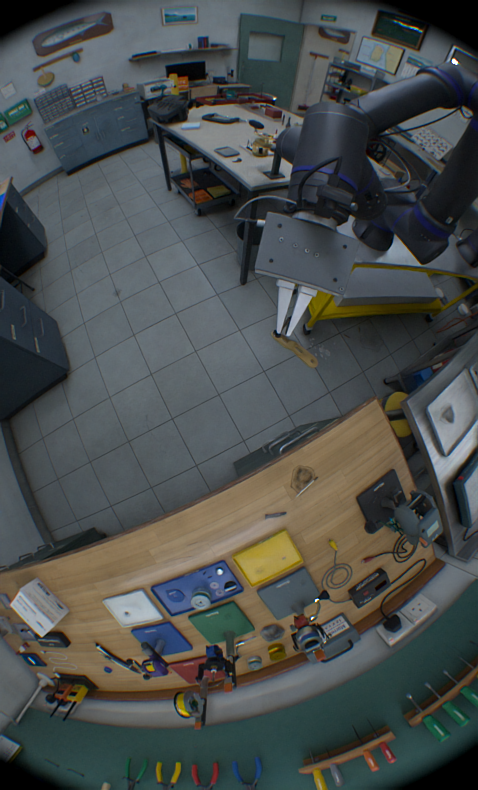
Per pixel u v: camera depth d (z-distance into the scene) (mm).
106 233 1621
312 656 377
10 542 859
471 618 213
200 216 1649
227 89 1352
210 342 1455
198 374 1421
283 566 516
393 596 489
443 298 1594
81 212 1689
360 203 294
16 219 1065
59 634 423
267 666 445
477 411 532
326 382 1427
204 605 458
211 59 959
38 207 1753
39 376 1178
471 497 445
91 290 1517
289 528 538
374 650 343
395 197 526
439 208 397
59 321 1474
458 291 1628
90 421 1361
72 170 1820
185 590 499
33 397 1335
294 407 1398
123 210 1674
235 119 869
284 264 306
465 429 521
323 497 551
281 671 405
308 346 1464
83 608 473
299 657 438
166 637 453
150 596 495
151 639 449
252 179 744
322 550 527
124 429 1359
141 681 416
